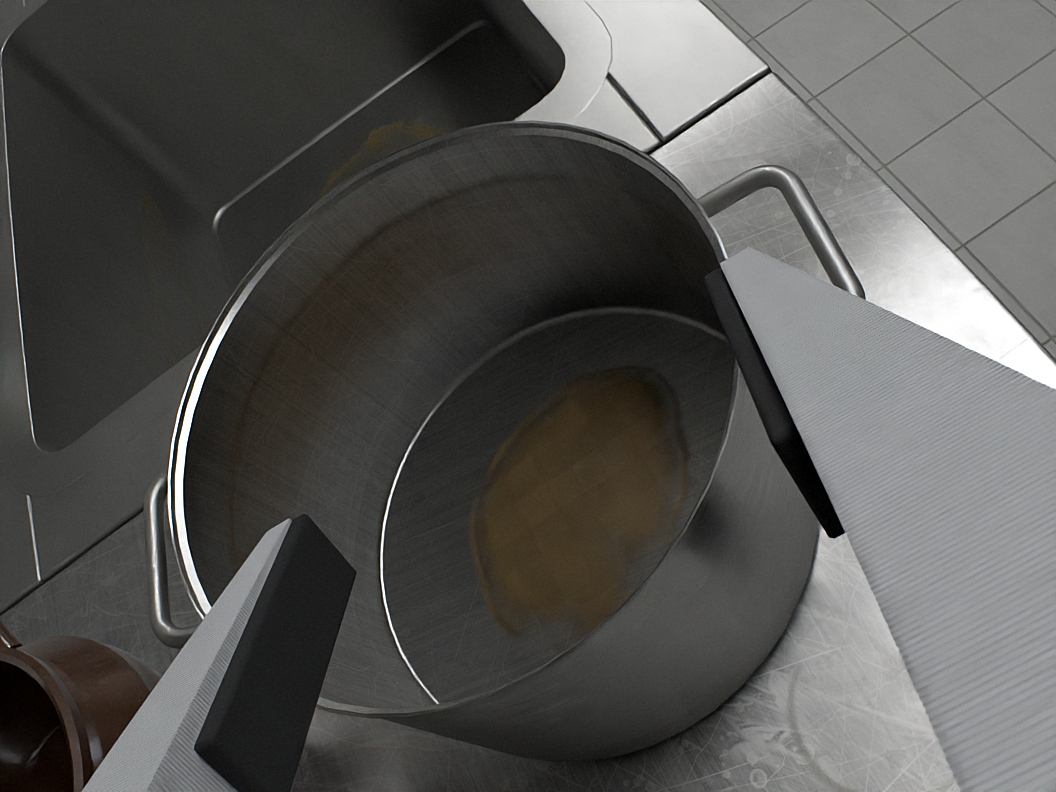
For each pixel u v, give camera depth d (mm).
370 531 540
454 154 443
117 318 948
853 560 444
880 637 424
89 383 831
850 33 1721
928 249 498
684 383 515
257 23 1193
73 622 615
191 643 84
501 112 1228
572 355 551
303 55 1253
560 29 679
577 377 543
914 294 490
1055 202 1428
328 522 506
